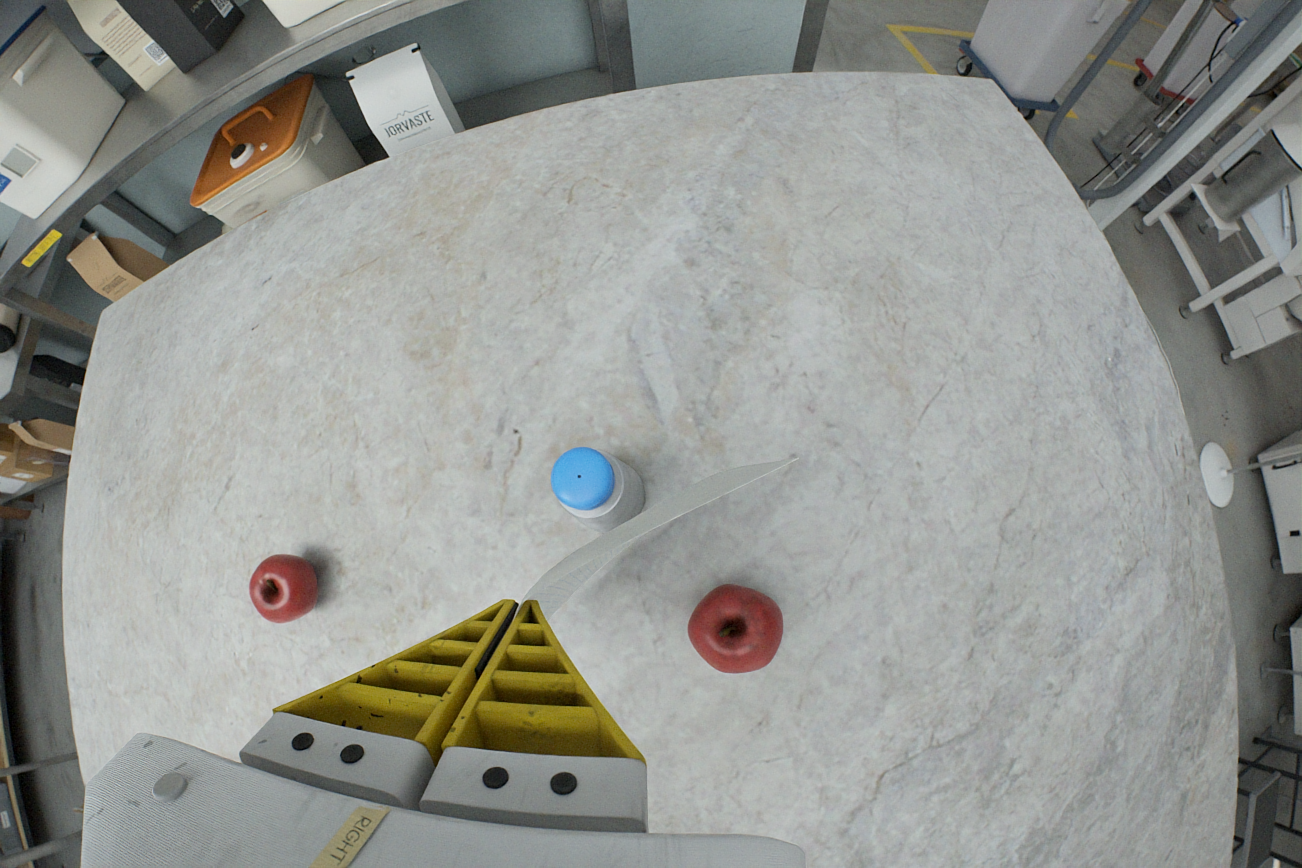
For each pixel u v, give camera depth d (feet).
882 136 1.496
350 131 2.975
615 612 1.145
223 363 1.465
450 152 1.620
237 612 1.203
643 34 2.811
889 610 1.090
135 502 1.348
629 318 1.351
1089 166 4.453
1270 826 1.514
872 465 1.191
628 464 1.241
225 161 1.999
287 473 1.314
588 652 1.123
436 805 0.181
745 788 1.000
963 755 0.960
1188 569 0.991
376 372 1.377
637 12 2.619
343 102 2.699
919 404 1.223
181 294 1.613
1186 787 0.780
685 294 1.359
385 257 1.501
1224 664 0.873
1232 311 3.302
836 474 1.193
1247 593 2.858
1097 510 1.089
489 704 0.262
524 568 1.189
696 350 1.310
